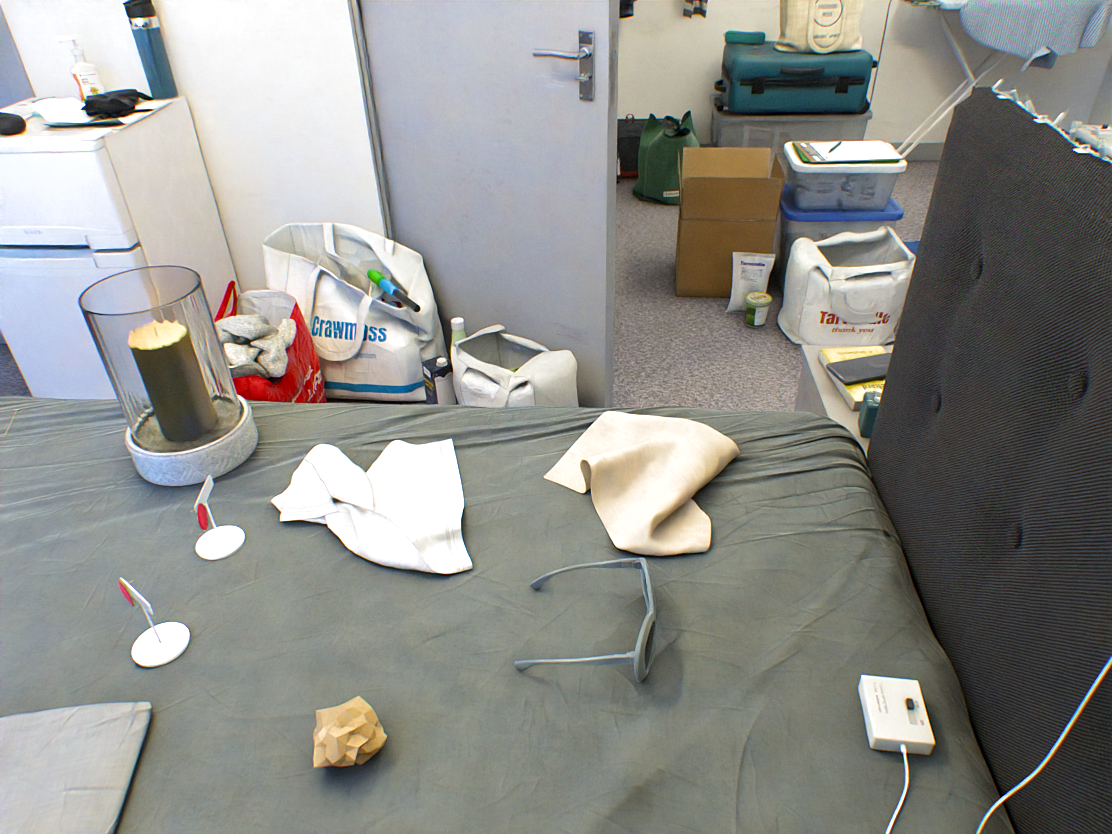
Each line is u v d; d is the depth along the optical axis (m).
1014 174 0.791
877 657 0.845
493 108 2.054
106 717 0.788
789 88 3.634
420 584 0.949
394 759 0.760
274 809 0.723
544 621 0.897
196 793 0.738
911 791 0.722
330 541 1.015
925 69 4.051
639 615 0.900
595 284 2.132
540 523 1.029
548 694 0.818
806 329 2.626
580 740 0.773
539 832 0.698
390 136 2.336
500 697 0.814
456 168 2.236
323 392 2.348
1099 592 0.619
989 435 0.805
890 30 3.959
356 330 2.294
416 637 0.879
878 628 0.876
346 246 2.488
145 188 2.070
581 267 2.133
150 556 1.000
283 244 2.446
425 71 2.133
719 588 0.928
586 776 0.740
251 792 0.737
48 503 1.091
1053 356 0.702
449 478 1.110
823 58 3.559
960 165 0.891
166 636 0.886
